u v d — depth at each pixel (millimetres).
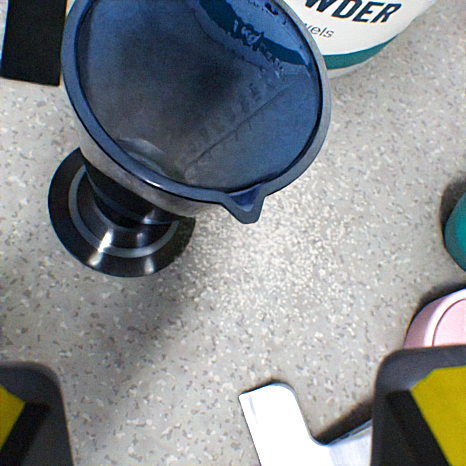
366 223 351
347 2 300
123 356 288
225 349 304
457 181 381
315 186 348
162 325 298
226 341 305
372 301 338
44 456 74
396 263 350
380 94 383
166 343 296
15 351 274
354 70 382
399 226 358
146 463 277
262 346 310
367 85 382
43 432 74
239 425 295
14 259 285
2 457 68
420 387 75
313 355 318
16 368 78
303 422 295
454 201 376
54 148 307
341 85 375
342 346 324
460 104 401
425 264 356
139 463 276
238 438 293
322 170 353
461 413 70
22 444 70
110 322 291
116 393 282
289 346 315
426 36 410
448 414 70
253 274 321
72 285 290
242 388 301
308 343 319
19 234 290
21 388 76
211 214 323
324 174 352
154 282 303
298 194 343
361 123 371
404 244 355
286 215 337
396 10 311
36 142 305
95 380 281
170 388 290
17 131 304
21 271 285
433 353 78
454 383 74
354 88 378
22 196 295
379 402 79
